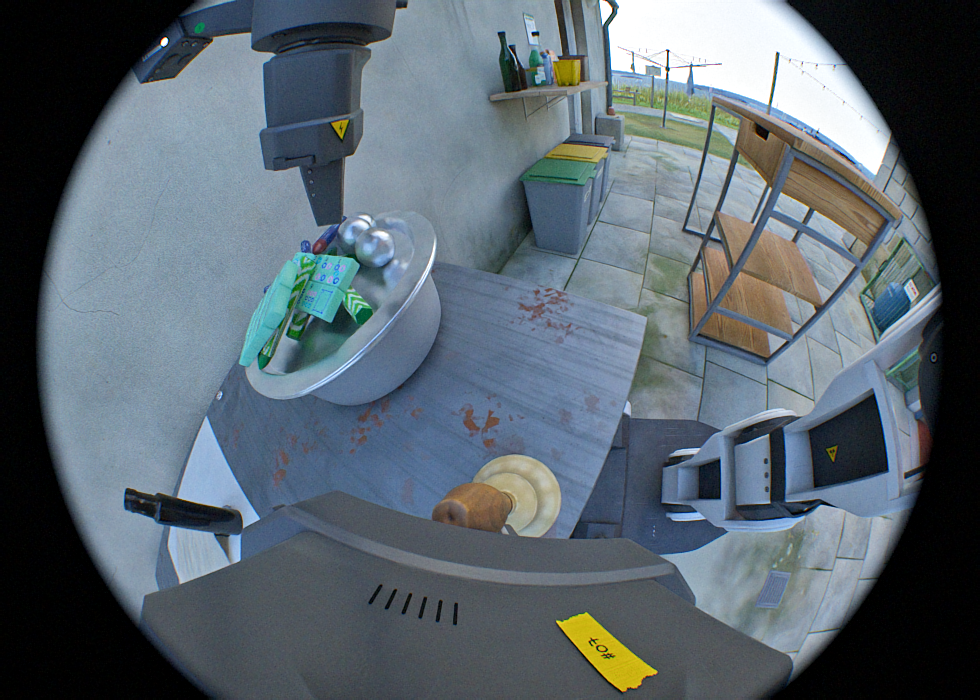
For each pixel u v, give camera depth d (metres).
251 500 0.227
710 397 0.848
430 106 0.623
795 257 0.575
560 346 0.270
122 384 0.162
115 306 0.135
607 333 0.266
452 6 0.397
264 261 0.436
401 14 0.321
